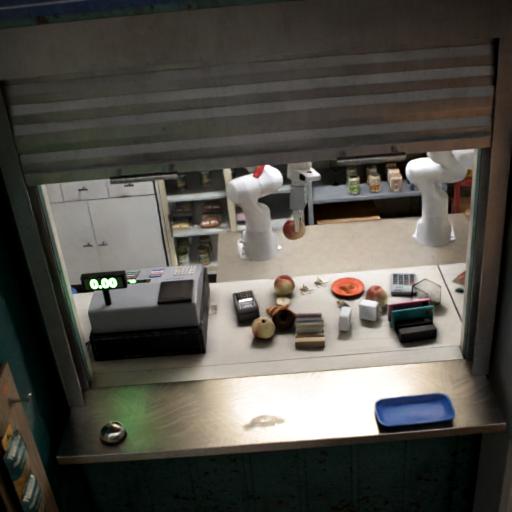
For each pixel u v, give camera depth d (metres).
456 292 2.802
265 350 2.600
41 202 2.141
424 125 1.954
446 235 3.185
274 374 2.485
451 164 2.977
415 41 1.739
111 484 2.749
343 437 2.207
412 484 2.779
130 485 2.753
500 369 2.346
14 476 1.886
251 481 2.744
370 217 4.522
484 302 2.236
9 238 2.146
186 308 2.536
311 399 2.362
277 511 2.842
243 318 2.747
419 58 1.876
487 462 2.579
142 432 2.296
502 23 1.718
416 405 2.289
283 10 1.698
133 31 1.717
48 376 2.396
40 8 0.943
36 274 2.157
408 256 3.141
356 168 4.735
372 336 2.615
